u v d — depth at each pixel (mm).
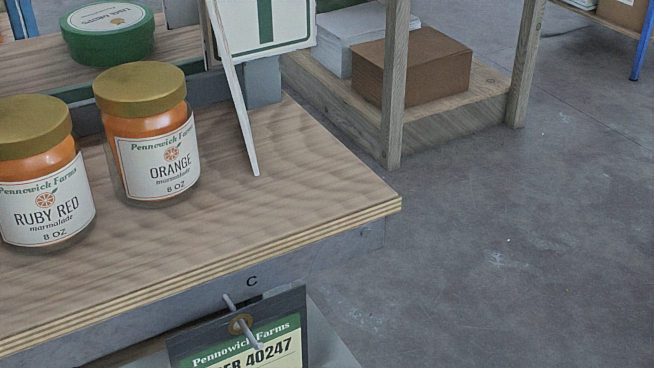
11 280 464
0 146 430
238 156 590
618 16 3348
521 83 2836
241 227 511
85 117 604
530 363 1929
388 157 2657
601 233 2395
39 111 460
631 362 1933
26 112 459
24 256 484
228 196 543
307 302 803
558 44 3689
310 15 630
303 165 579
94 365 850
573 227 2422
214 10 486
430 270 2238
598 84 3312
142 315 477
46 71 721
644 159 2778
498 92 2887
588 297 2141
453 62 2752
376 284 2184
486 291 2161
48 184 453
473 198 2559
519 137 2913
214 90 657
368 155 2795
